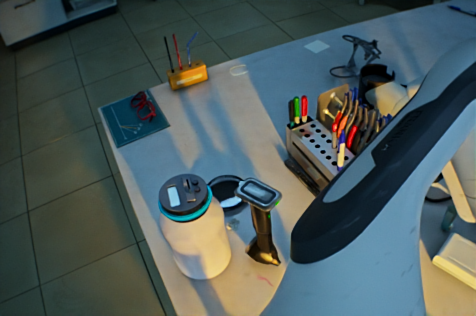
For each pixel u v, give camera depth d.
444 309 0.717
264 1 3.162
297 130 0.906
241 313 0.735
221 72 1.203
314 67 1.197
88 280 1.662
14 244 1.792
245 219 0.864
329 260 0.221
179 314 0.738
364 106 0.815
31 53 2.936
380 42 1.278
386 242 0.219
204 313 0.738
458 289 0.739
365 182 0.234
